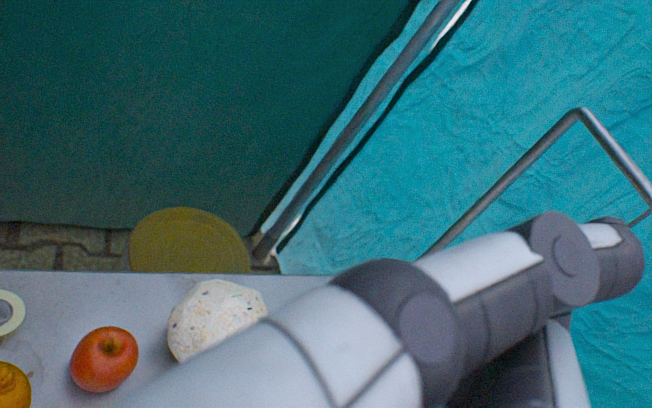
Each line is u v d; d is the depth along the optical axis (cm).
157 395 7.1
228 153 149.8
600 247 13.9
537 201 109.4
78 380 53.8
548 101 112.1
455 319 9.9
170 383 7.3
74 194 141.1
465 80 129.8
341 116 167.1
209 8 116.5
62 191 139.2
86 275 64.4
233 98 137.6
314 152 163.5
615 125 100.1
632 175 59.6
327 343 8.2
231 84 134.4
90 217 149.6
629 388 90.3
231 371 7.4
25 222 146.4
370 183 151.7
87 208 146.6
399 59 139.9
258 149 155.0
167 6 112.6
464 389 17.4
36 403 52.8
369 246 148.3
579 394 11.4
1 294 55.8
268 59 132.4
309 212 172.1
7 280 58.9
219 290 62.0
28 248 142.3
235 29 123.9
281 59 133.0
